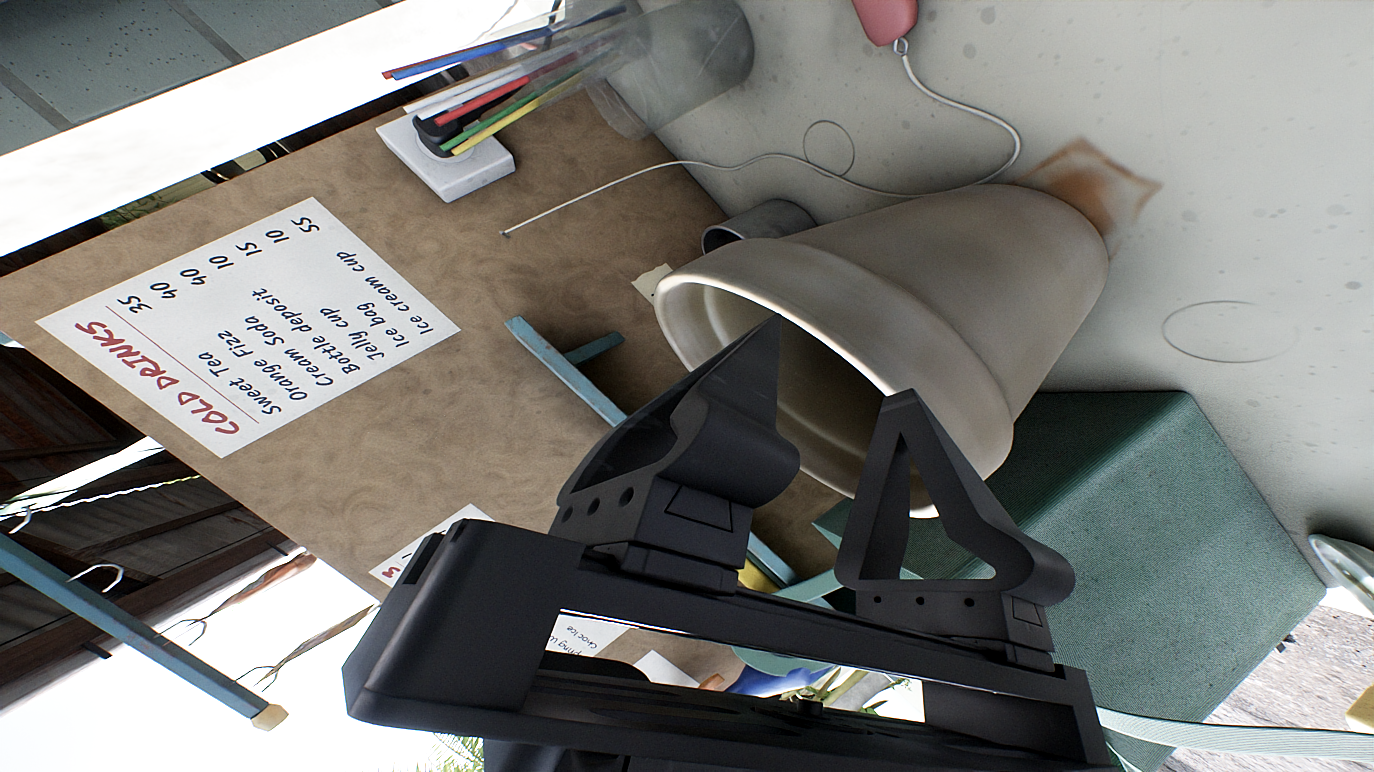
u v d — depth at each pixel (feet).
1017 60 0.786
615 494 0.253
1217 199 0.743
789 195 1.450
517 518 1.642
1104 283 0.946
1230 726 0.649
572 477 0.349
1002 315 0.717
